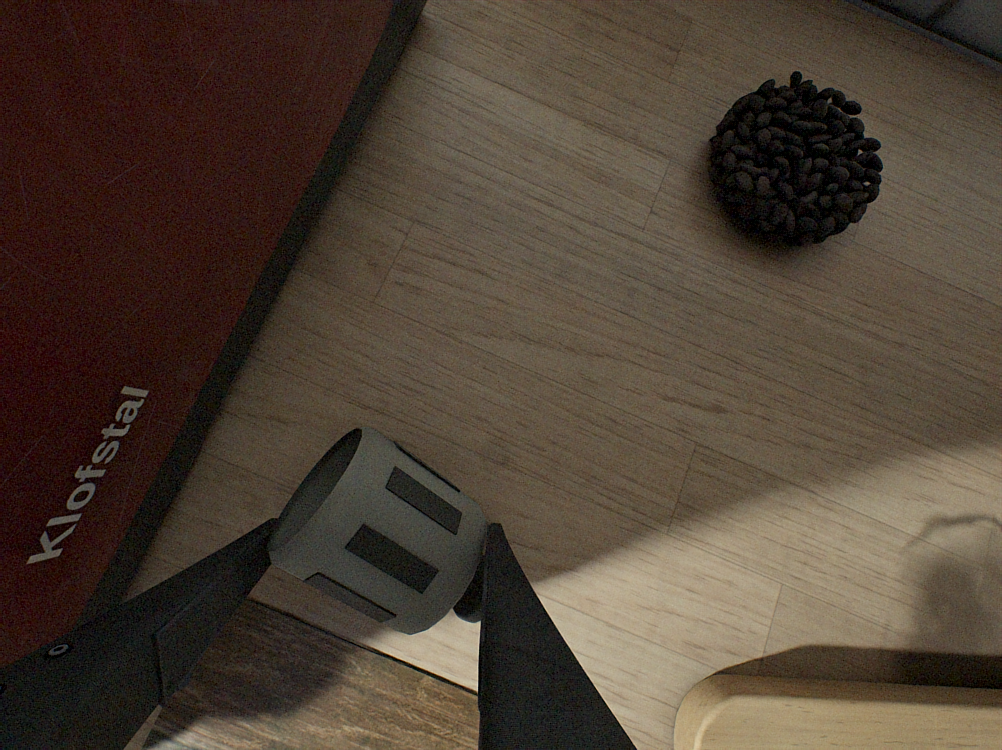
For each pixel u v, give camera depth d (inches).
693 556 7.62
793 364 8.39
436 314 7.93
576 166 8.68
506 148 8.61
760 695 6.66
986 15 9.38
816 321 8.58
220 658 6.70
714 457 7.95
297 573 5.12
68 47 3.25
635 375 8.07
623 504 7.66
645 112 9.02
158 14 3.77
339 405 7.52
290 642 6.82
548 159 8.65
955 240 9.17
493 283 8.12
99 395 4.63
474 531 5.90
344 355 7.66
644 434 7.90
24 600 4.71
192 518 7.03
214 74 4.51
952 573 7.96
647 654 7.29
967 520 8.15
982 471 8.36
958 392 8.60
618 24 9.32
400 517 5.26
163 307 5.01
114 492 5.36
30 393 3.93
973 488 8.29
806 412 8.25
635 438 7.88
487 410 7.73
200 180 4.84
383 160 8.34
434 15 8.96
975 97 9.85
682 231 8.65
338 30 6.19
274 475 7.24
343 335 7.72
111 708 3.50
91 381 4.48
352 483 5.03
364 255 7.99
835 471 8.11
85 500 4.95
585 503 7.61
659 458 7.86
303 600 6.97
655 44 9.32
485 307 8.03
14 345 3.65
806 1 9.88
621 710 7.11
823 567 7.79
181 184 4.63
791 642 7.53
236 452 7.25
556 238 8.38
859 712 6.70
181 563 6.90
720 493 7.85
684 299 8.41
